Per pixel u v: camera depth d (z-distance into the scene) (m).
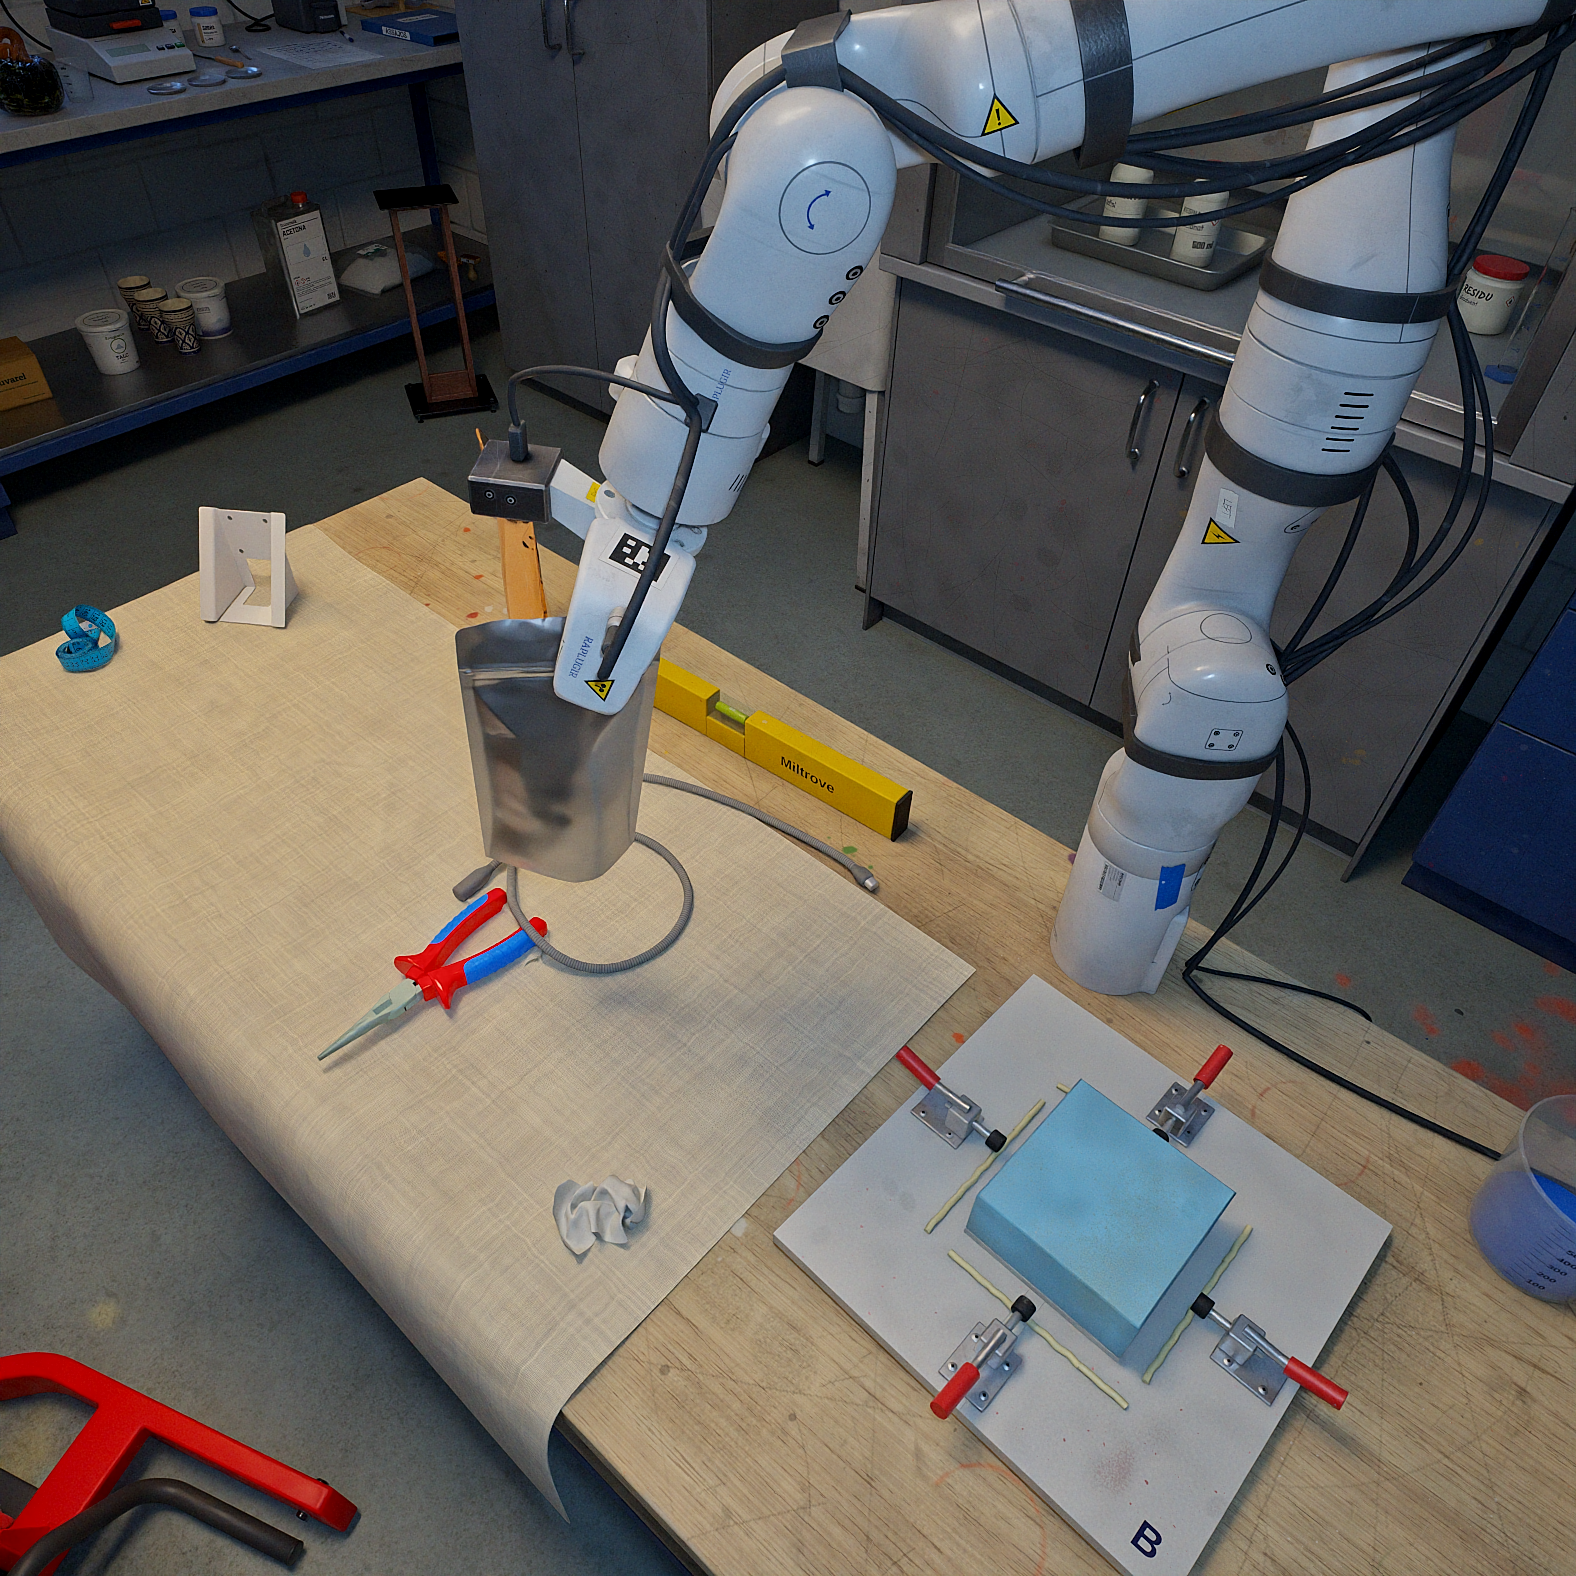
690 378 0.513
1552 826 1.854
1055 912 0.964
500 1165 0.780
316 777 1.047
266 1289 1.547
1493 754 1.858
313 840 0.991
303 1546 1.332
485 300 3.569
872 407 2.474
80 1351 1.478
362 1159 0.776
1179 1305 0.713
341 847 0.986
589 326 3.132
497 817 0.751
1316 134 0.530
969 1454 0.662
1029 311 1.903
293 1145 0.800
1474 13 0.431
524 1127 0.803
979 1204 0.709
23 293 3.153
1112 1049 0.849
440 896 0.952
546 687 0.679
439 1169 0.773
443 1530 1.350
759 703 1.149
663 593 0.550
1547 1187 0.781
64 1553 1.264
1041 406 2.053
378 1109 0.803
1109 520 2.084
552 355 3.309
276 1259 1.577
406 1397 1.455
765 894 0.964
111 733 1.083
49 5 2.681
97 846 0.971
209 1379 1.461
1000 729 2.447
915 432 2.275
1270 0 0.423
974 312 2.042
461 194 3.928
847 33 0.460
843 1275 0.720
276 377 3.165
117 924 0.919
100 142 2.561
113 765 1.050
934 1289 0.716
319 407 3.415
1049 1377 0.680
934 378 2.176
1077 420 2.019
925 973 0.910
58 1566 1.305
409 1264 0.737
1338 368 0.552
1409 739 1.917
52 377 3.013
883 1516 0.638
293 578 1.240
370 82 2.962
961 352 2.105
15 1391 1.402
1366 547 1.795
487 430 3.341
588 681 0.561
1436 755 2.436
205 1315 1.518
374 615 1.230
